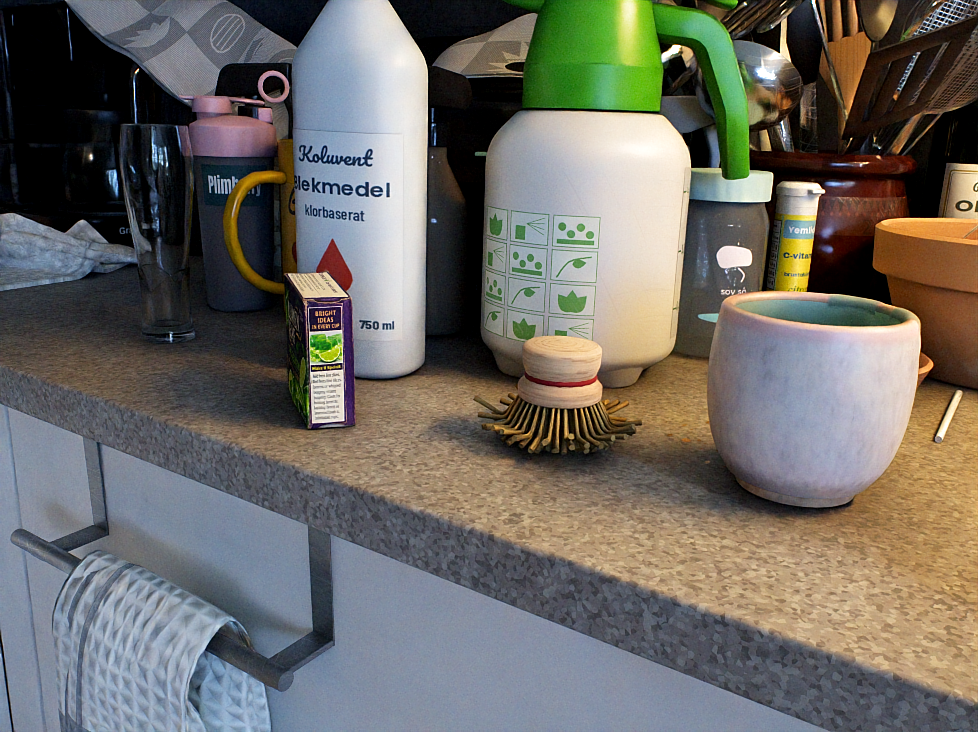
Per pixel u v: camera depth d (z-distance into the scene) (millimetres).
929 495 423
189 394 536
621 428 452
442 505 394
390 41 521
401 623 446
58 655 505
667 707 364
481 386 572
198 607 467
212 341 661
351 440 469
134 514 572
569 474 433
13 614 708
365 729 480
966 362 594
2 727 748
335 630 478
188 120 998
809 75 693
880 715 287
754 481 405
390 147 531
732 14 693
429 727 450
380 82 519
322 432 479
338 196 545
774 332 376
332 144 538
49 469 625
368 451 454
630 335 558
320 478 423
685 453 466
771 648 305
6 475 666
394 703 462
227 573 525
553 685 397
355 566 458
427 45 1081
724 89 562
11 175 1093
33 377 564
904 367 376
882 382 371
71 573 512
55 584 656
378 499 403
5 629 723
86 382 552
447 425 497
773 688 308
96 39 990
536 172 536
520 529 373
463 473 430
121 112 1064
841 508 405
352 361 479
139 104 958
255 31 974
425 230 574
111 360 602
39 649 694
